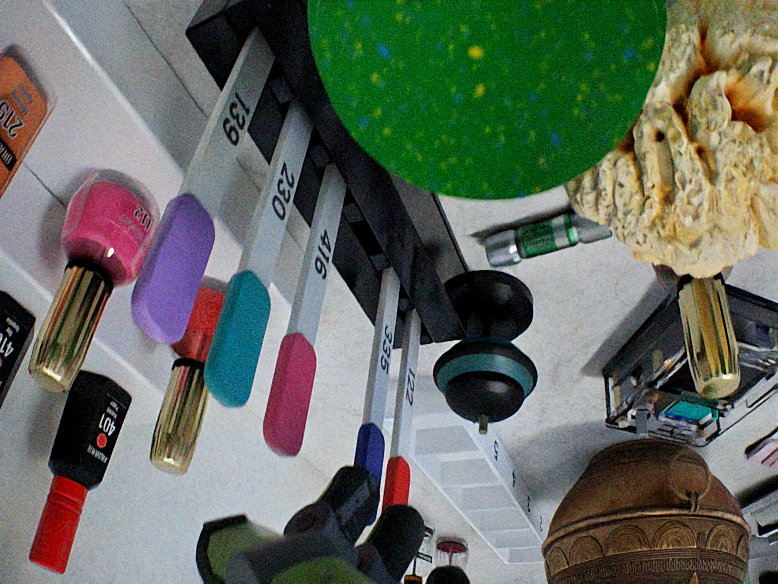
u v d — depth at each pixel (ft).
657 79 0.434
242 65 0.488
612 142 0.259
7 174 0.531
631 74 0.231
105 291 0.641
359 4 0.228
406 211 0.655
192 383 0.750
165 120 0.654
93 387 0.823
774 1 0.410
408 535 0.518
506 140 0.268
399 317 0.801
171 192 0.695
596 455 1.292
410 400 0.753
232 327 0.432
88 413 0.803
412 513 0.533
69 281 0.612
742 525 1.041
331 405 1.279
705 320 0.613
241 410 1.347
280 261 0.838
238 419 1.332
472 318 0.896
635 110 0.244
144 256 0.682
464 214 0.800
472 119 0.263
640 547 1.010
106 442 0.817
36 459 0.846
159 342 0.373
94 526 0.927
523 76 0.242
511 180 0.286
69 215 0.639
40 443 0.858
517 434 1.267
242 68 0.488
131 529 1.000
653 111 0.445
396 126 0.272
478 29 0.229
